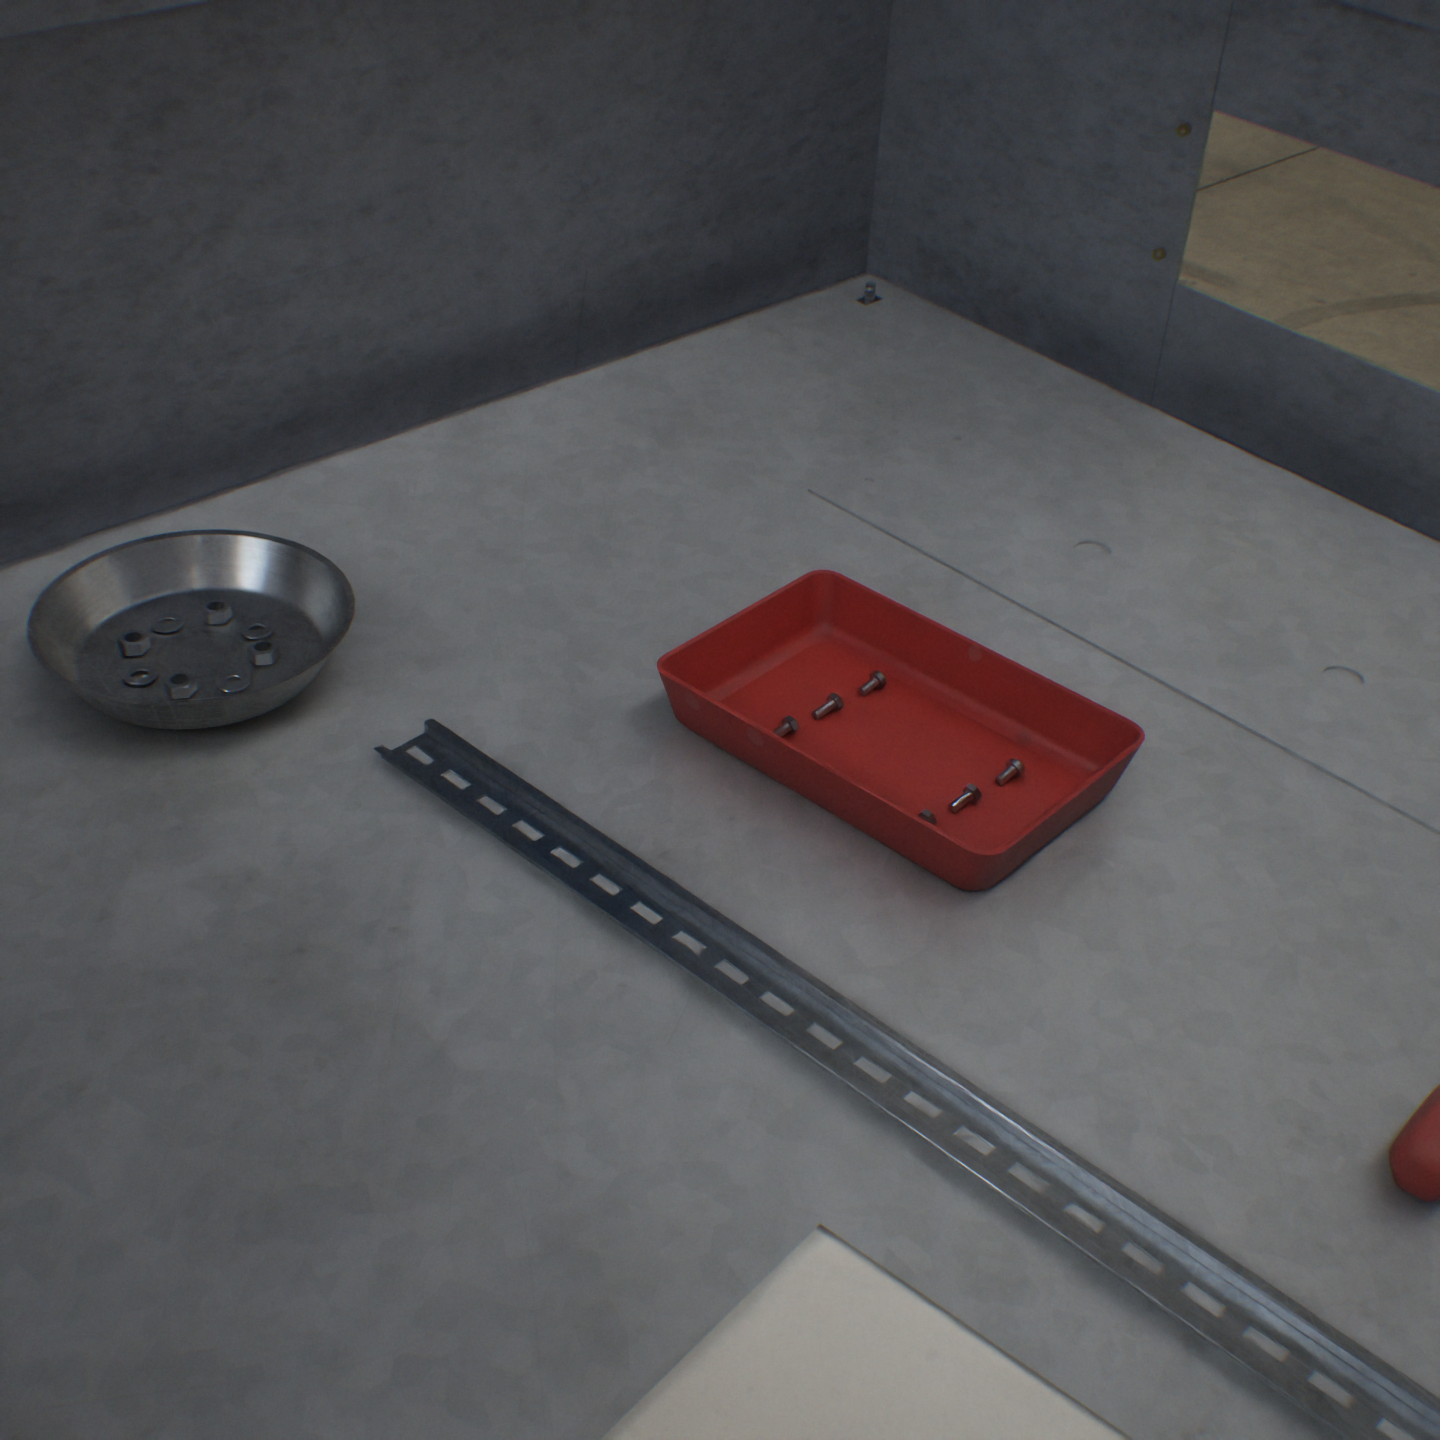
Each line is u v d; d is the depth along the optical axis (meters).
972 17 1.252
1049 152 1.245
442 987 0.768
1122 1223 0.686
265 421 1.119
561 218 1.195
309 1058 0.734
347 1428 0.608
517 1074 0.732
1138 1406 0.627
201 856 0.826
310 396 1.132
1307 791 0.896
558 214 1.192
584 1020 0.757
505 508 1.073
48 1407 0.610
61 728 0.894
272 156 1.037
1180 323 1.217
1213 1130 0.725
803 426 1.167
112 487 1.070
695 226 1.276
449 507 1.071
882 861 0.842
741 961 0.786
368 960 0.779
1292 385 1.171
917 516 1.082
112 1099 0.714
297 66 1.021
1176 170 1.176
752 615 0.940
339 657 0.950
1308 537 1.085
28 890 0.804
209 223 1.031
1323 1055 0.759
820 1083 0.735
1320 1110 0.735
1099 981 0.787
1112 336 1.263
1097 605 1.014
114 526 1.084
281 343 1.100
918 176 1.341
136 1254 0.658
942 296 1.367
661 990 0.772
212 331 1.065
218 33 0.981
